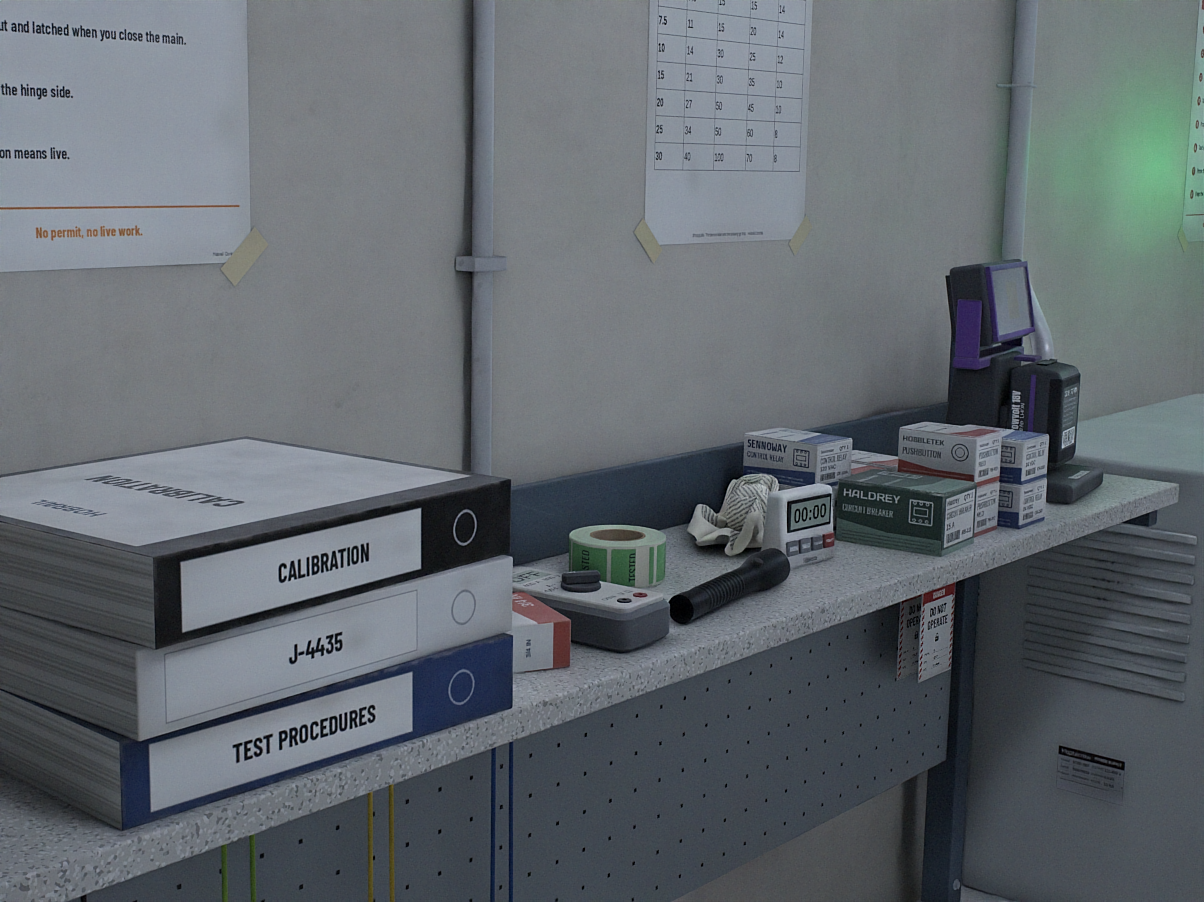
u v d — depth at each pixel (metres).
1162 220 2.615
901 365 2.062
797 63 1.813
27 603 0.942
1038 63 2.237
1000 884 2.208
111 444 1.219
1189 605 1.998
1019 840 2.182
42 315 1.164
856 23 1.893
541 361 1.561
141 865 0.892
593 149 1.580
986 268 1.819
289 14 1.292
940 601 1.946
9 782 0.962
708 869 1.765
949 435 1.642
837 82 1.878
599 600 1.252
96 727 0.908
